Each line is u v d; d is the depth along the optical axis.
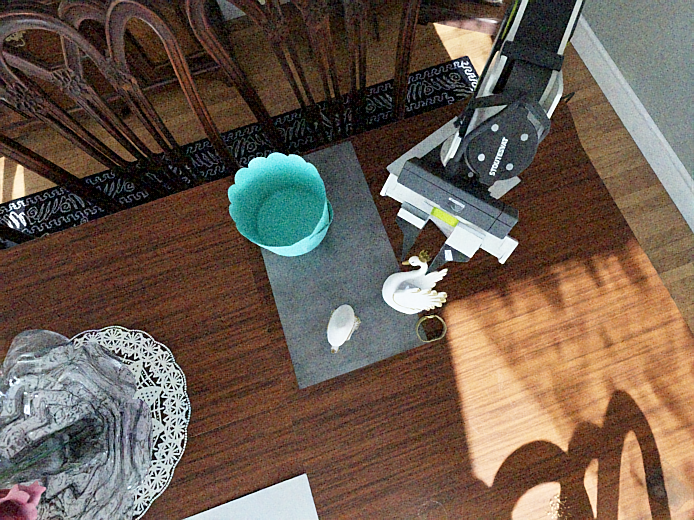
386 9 1.788
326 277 0.640
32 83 0.639
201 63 1.524
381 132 0.719
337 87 0.843
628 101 1.507
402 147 0.708
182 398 0.595
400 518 0.538
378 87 1.658
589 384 0.579
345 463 0.560
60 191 1.569
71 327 0.634
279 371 0.601
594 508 0.533
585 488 0.540
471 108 0.296
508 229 0.287
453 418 0.572
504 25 0.434
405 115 1.612
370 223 0.665
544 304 0.616
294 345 0.610
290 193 0.686
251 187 0.619
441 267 0.640
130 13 0.569
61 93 1.434
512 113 0.274
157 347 0.618
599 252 0.637
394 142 0.712
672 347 0.590
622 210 1.460
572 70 1.651
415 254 0.648
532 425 0.566
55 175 0.781
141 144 0.805
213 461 0.568
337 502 0.546
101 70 0.641
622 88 1.515
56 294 0.651
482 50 1.700
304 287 0.637
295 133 1.607
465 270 0.637
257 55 1.738
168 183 0.954
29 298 0.651
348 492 0.549
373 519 0.539
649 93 1.421
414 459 0.558
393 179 0.405
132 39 1.332
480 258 0.642
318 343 0.610
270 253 0.656
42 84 1.369
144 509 0.553
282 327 0.621
